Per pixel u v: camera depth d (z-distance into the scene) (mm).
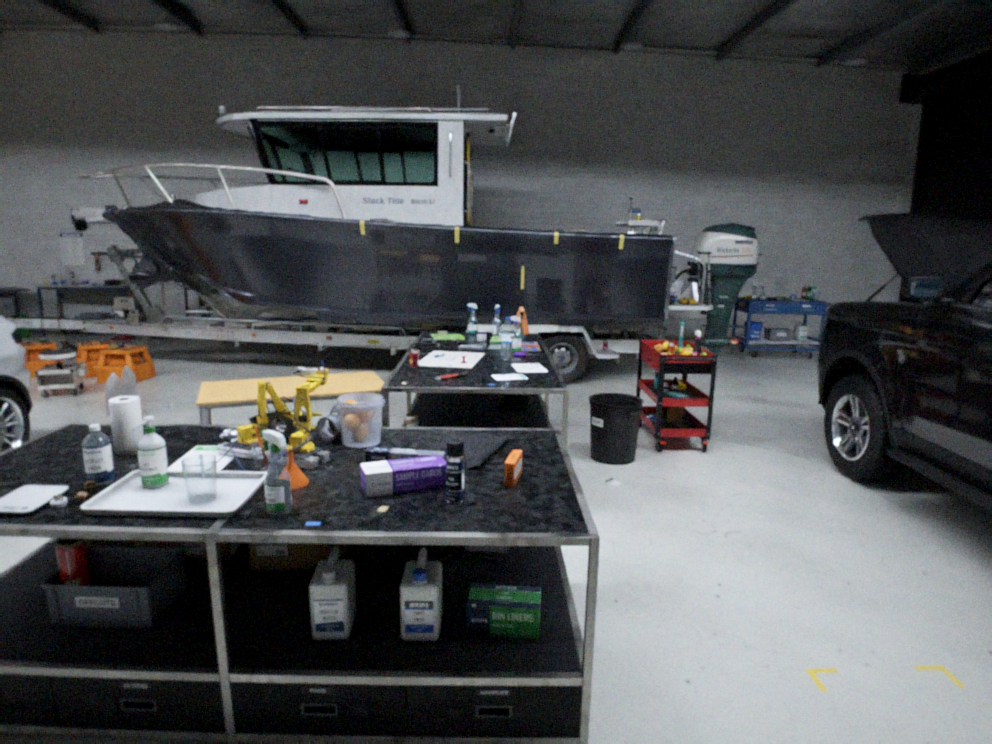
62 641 2145
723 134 10792
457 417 5037
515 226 11071
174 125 10652
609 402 5199
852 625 2847
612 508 4120
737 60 10547
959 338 3483
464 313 7460
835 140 10828
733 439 5607
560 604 2449
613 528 3830
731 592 3127
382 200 7296
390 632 2256
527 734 2075
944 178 9871
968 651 2646
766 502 4235
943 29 8689
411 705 2047
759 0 8167
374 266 7286
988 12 7882
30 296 11210
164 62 10442
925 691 2405
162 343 10250
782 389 7579
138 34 10345
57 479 2301
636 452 5230
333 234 7156
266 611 2367
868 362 4316
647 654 2646
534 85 10599
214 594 1954
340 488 2278
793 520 3957
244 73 10499
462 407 5336
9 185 10810
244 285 7549
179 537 1913
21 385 4693
